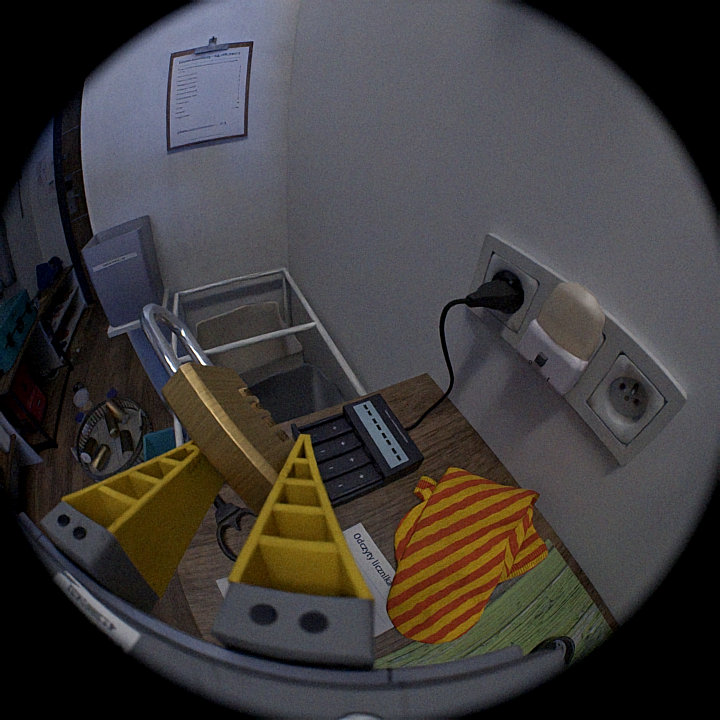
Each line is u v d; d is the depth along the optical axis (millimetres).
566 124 126
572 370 164
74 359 1373
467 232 265
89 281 1750
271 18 352
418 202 315
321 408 805
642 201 101
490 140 196
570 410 203
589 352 155
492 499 226
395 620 161
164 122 456
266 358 1070
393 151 319
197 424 81
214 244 772
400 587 184
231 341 975
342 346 672
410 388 372
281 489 69
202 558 190
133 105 364
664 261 101
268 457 84
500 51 128
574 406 191
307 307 750
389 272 416
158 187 571
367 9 210
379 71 271
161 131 469
